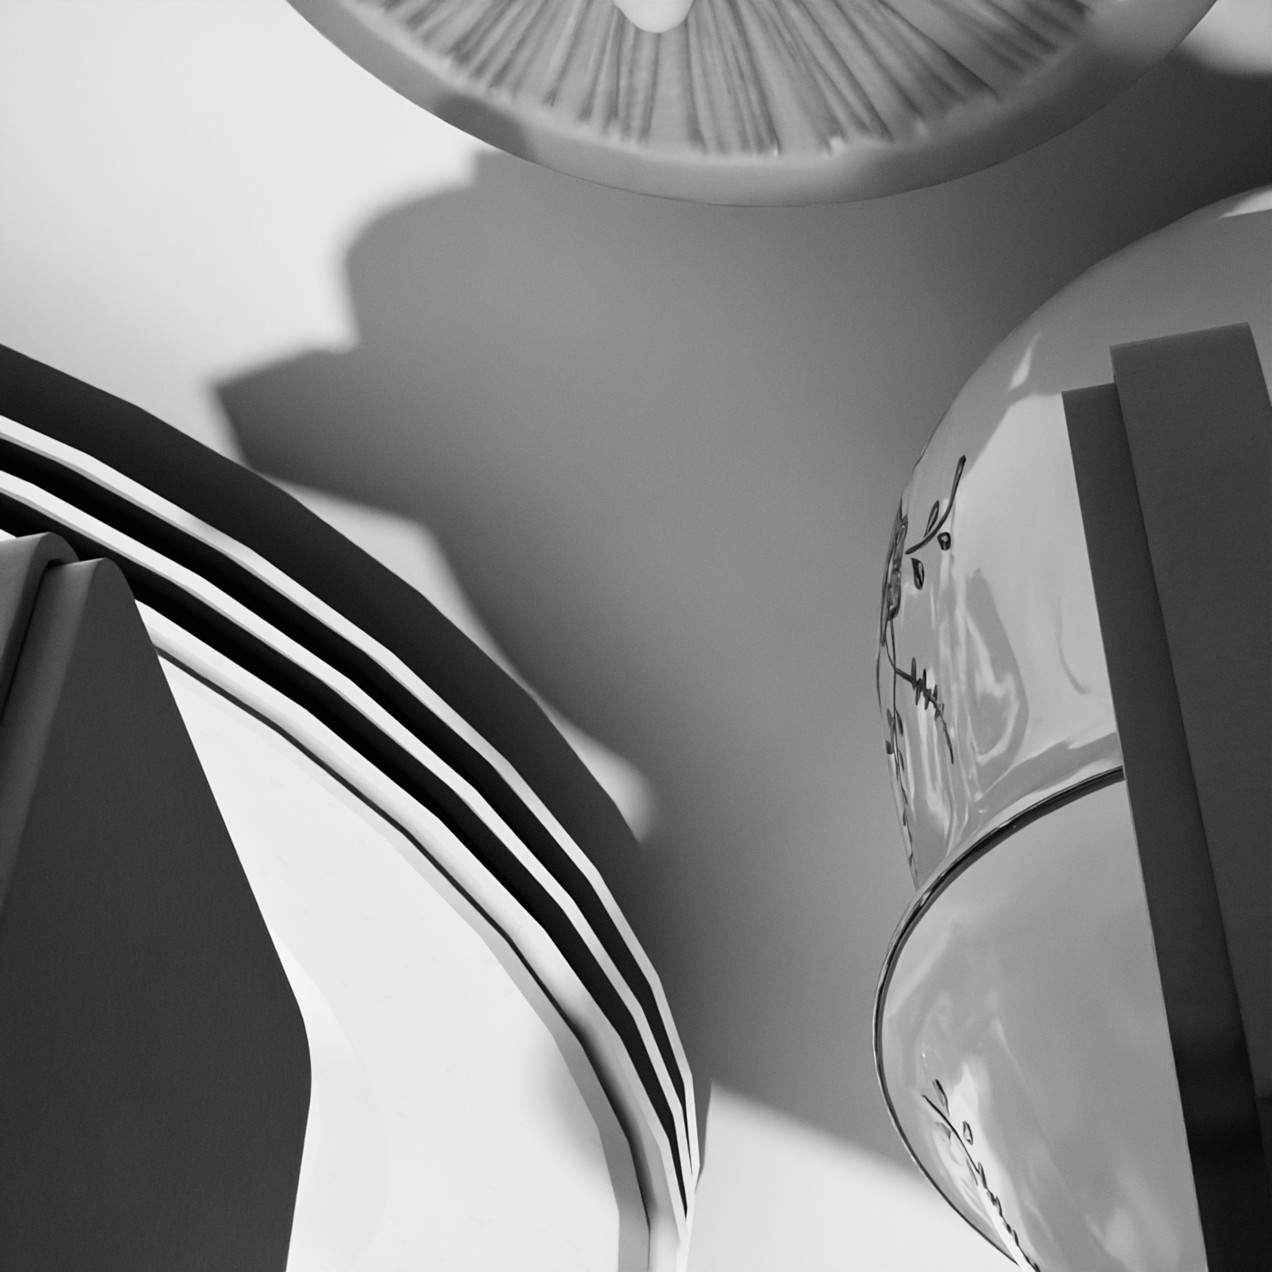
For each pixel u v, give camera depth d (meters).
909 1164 0.393
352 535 0.329
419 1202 0.376
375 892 0.325
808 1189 0.402
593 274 0.295
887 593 0.259
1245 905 0.086
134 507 0.307
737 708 0.336
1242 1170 0.083
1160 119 0.267
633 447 0.310
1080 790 0.212
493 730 0.348
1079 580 0.228
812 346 0.295
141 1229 0.108
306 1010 0.357
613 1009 0.339
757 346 0.297
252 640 0.307
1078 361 0.237
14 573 0.114
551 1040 0.335
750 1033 0.380
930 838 0.243
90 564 0.116
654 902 0.365
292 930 0.341
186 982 0.118
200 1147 0.116
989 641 0.236
